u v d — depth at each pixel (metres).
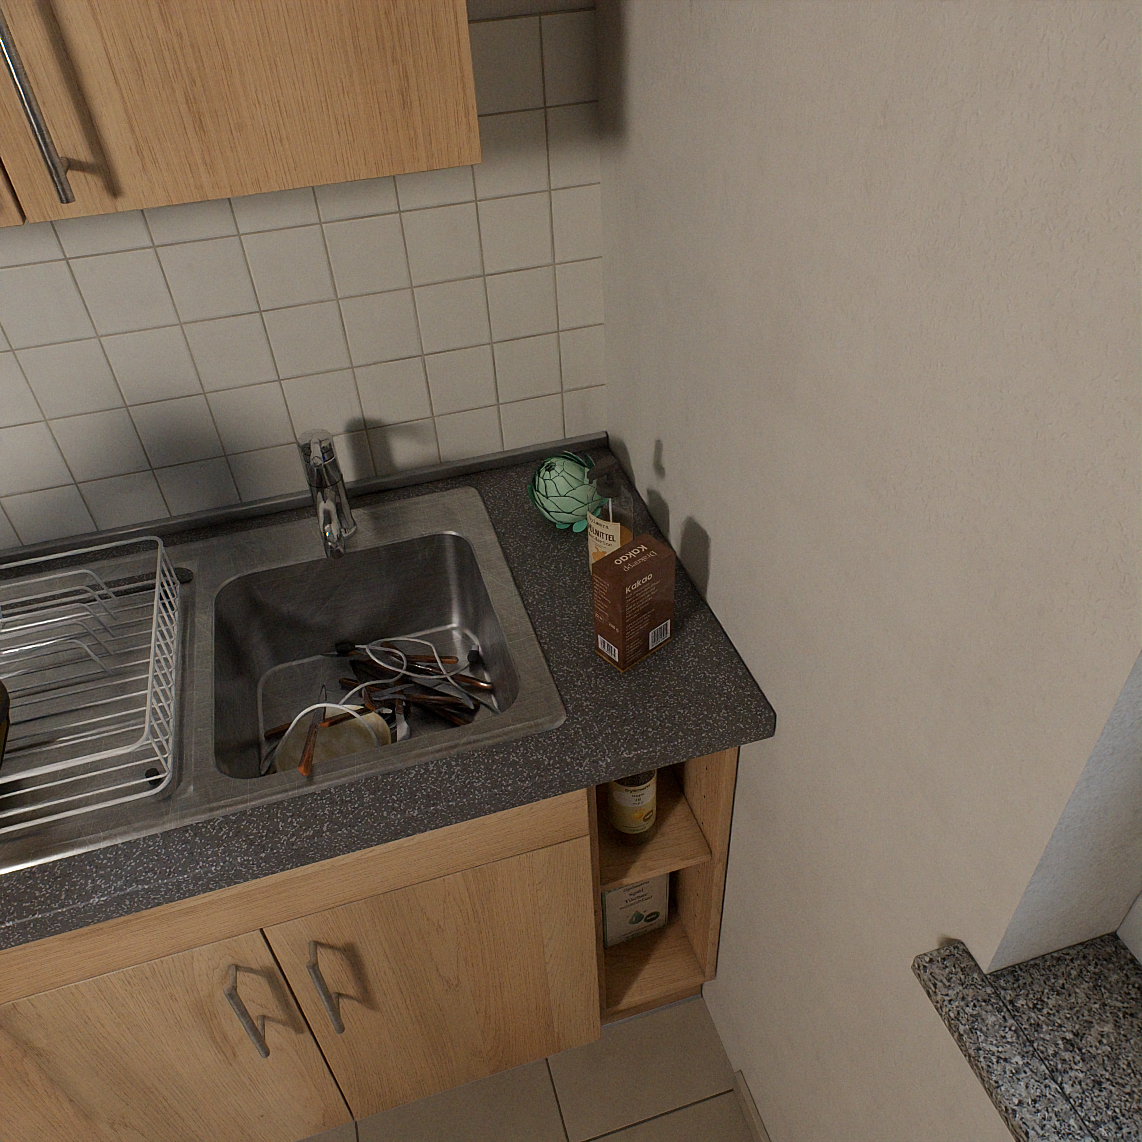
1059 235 0.505
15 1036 1.067
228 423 1.303
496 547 1.299
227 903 1.033
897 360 0.675
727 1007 1.559
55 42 0.731
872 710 0.830
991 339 0.575
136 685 1.137
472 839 1.091
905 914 0.856
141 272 1.152
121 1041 1.134
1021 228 0.531
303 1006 1.203
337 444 1.371
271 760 1.168
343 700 1.242
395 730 1.279
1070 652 0.568
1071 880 0.681
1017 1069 0.691
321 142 0.826
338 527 1.102
